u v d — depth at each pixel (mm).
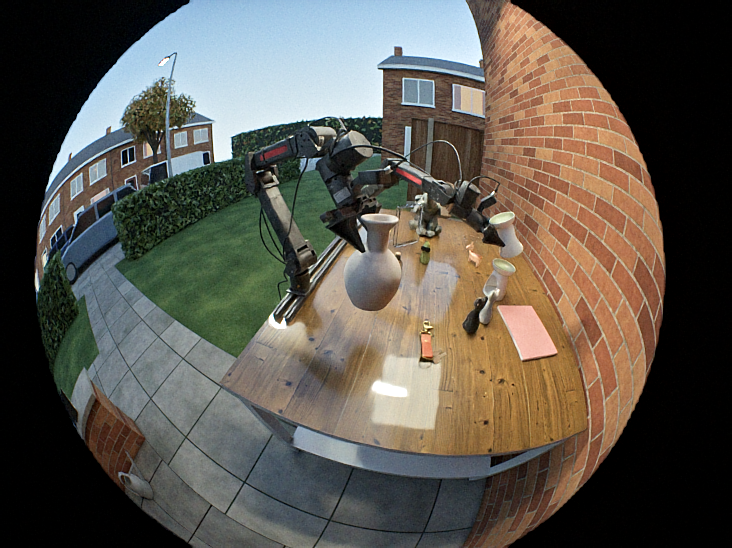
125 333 1267
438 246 993
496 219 590
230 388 398
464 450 280
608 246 320
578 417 216
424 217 1061
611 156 183
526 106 782
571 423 217
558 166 618
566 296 587
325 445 714
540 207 865
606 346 265
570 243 585
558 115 465
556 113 476
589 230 440
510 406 337
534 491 198
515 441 259
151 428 676
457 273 799
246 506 490
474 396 382
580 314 466
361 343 533
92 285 1808
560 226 667
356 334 558
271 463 756
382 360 488
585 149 353
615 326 241
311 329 569
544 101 540
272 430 596
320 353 505
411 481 683
